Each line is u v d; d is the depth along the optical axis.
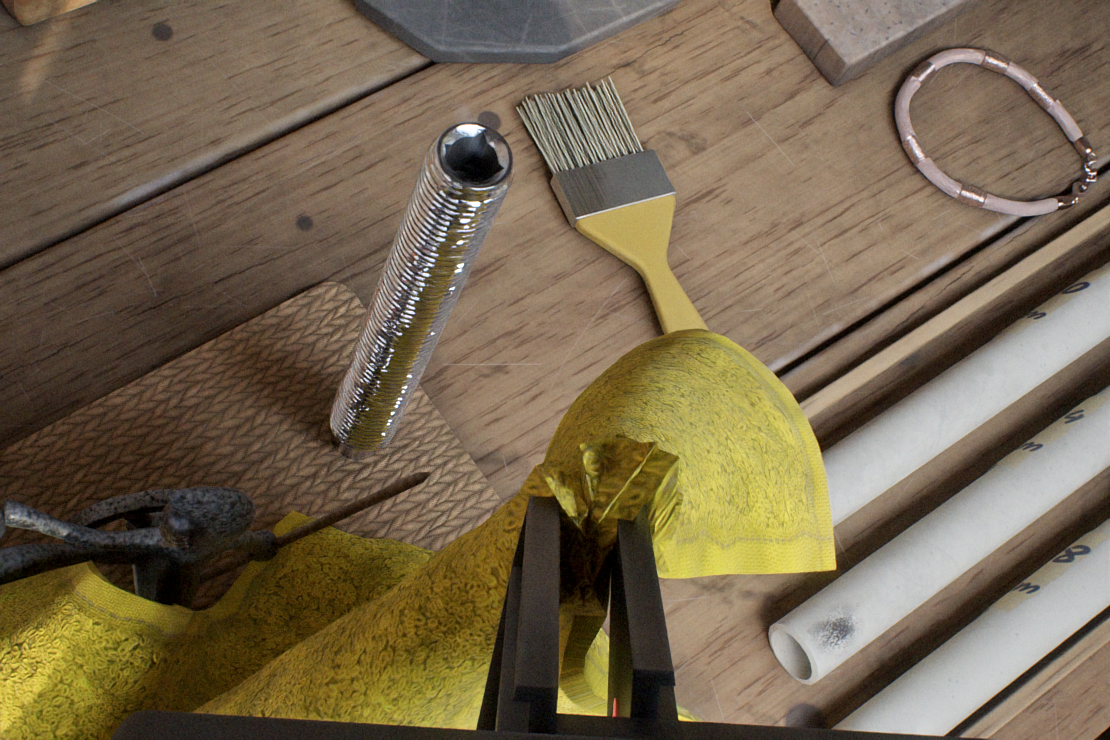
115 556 0.461
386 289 0.452
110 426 0.528
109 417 0.529
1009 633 0.553
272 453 0.537
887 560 0.556
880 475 0.567
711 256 0.608
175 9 0.596
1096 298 0.614
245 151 0.587
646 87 0.630
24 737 0.391
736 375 0.359
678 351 0.364
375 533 0.534
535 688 0.198
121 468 0.523
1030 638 0.555
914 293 0.623
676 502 0.287
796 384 0.595
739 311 0.602
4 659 0.394
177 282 0.556
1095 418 0.595
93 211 0.559
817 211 0.626
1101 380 0.626
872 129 0.647
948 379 0.589
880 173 0.639
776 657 0.553
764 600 0.561
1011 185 0.652
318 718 0.311
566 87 0.621
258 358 0.548
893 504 0.586
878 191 0.636
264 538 0.438
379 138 0.595
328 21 0.609
